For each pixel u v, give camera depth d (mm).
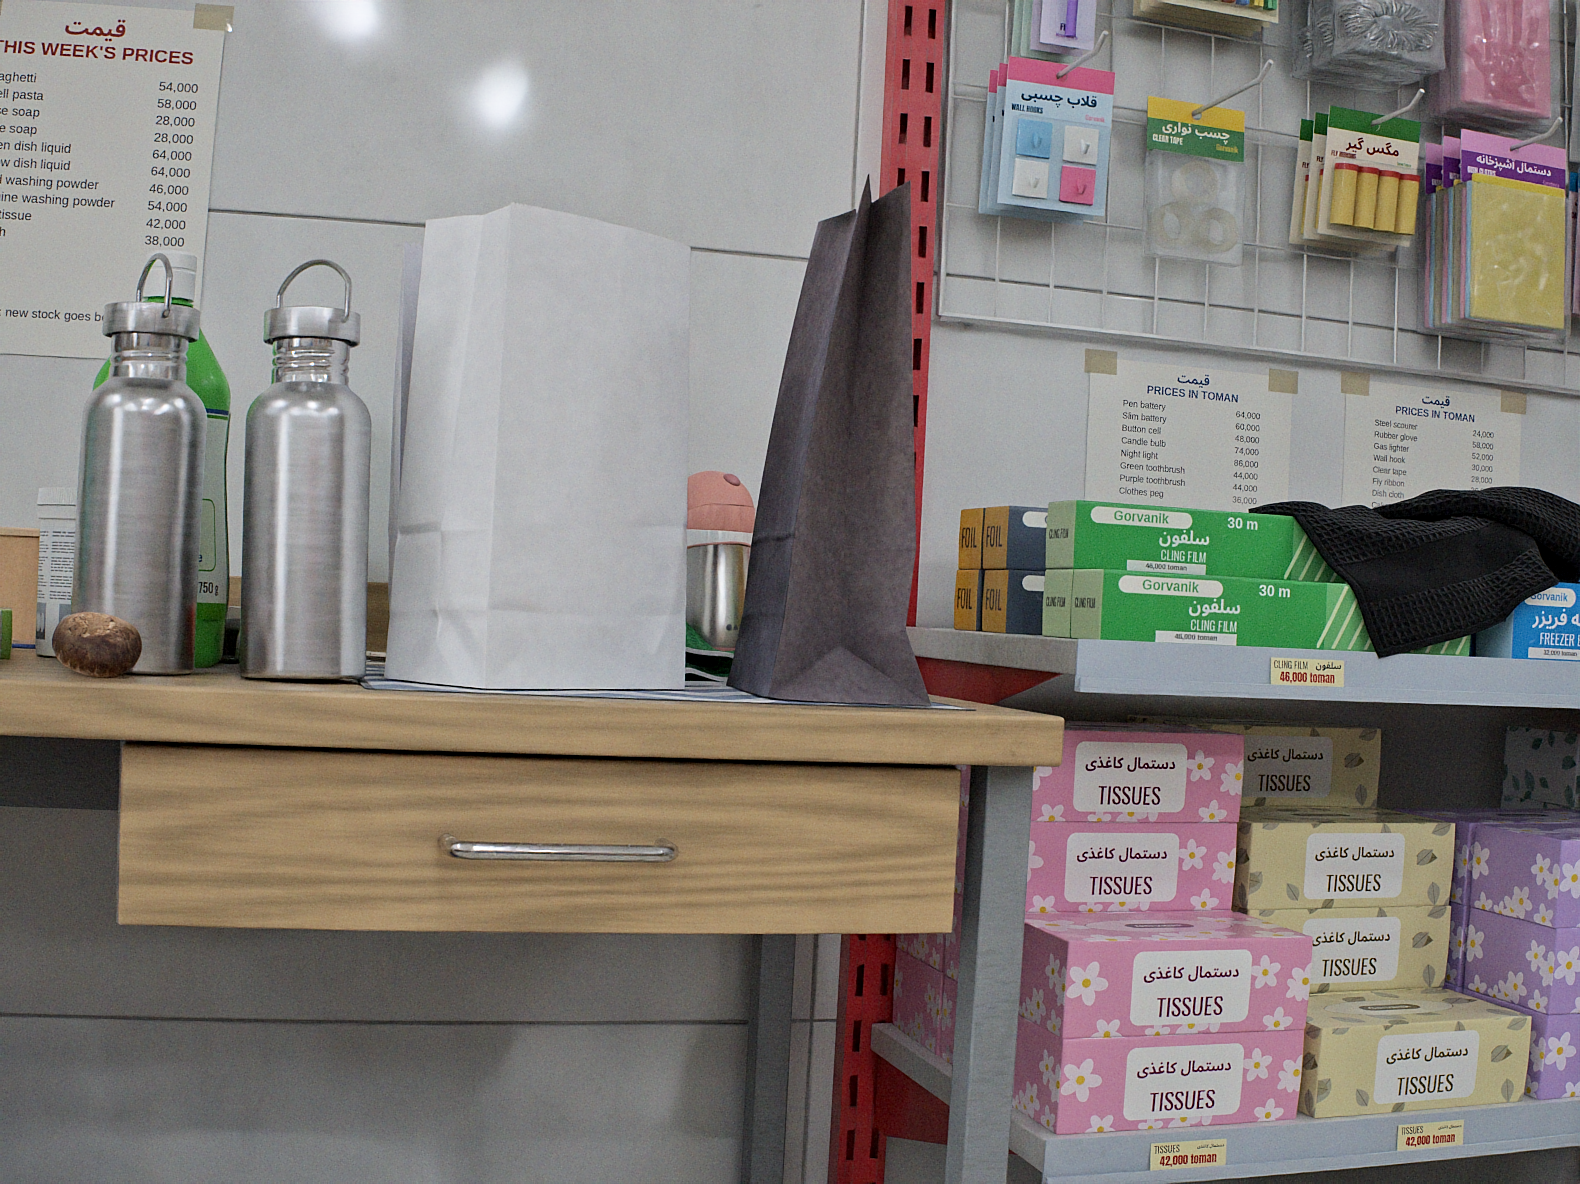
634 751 1044
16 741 1415
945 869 1117
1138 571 1307
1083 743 1425
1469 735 1840
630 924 1065
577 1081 1599
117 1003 1490
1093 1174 1289
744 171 1617
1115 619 1303
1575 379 1867
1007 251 1686
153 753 989
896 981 1629
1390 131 1696
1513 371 1844
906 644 1130
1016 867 1142
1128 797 1437
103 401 1047
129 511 1045
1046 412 1701
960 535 1557
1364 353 1793
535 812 1048
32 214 1450
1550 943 1420
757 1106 1592
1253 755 1600
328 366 1076
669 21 1594
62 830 1474
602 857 1022
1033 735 1110
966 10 1669
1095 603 1308
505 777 1043
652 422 1145
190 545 1072
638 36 1587
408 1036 1558
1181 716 1700
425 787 1030
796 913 1092
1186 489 1741
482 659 1068
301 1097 1534
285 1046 1529
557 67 1568
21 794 1417
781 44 1622
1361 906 1500
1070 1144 1289
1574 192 1827
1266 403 1762
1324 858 1487
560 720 1032
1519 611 1398
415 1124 1561
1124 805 1436
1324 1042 1358
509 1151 1584
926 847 1113
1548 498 1459
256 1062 1523
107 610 1045
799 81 1628
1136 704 1735
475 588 1072
